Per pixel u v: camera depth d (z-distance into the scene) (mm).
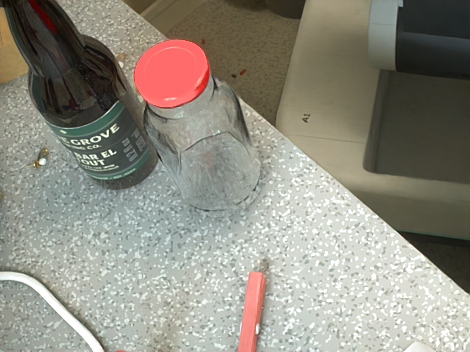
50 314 570
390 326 517
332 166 1172
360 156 1171
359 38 1276
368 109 1207
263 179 590
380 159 1342
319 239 558
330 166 1173
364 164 1192
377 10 1001
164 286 564
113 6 707
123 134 549
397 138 1355
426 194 1129
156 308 557
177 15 1844
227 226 578
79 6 716
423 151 1333
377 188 1150
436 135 1342
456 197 1116
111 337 553
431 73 1030
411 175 1316
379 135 1353
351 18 1299
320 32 1297
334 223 562
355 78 1239
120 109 531
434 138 1340
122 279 573
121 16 699
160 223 589
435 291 523
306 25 1310
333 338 521
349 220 561
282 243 563
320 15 1314
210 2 1878
